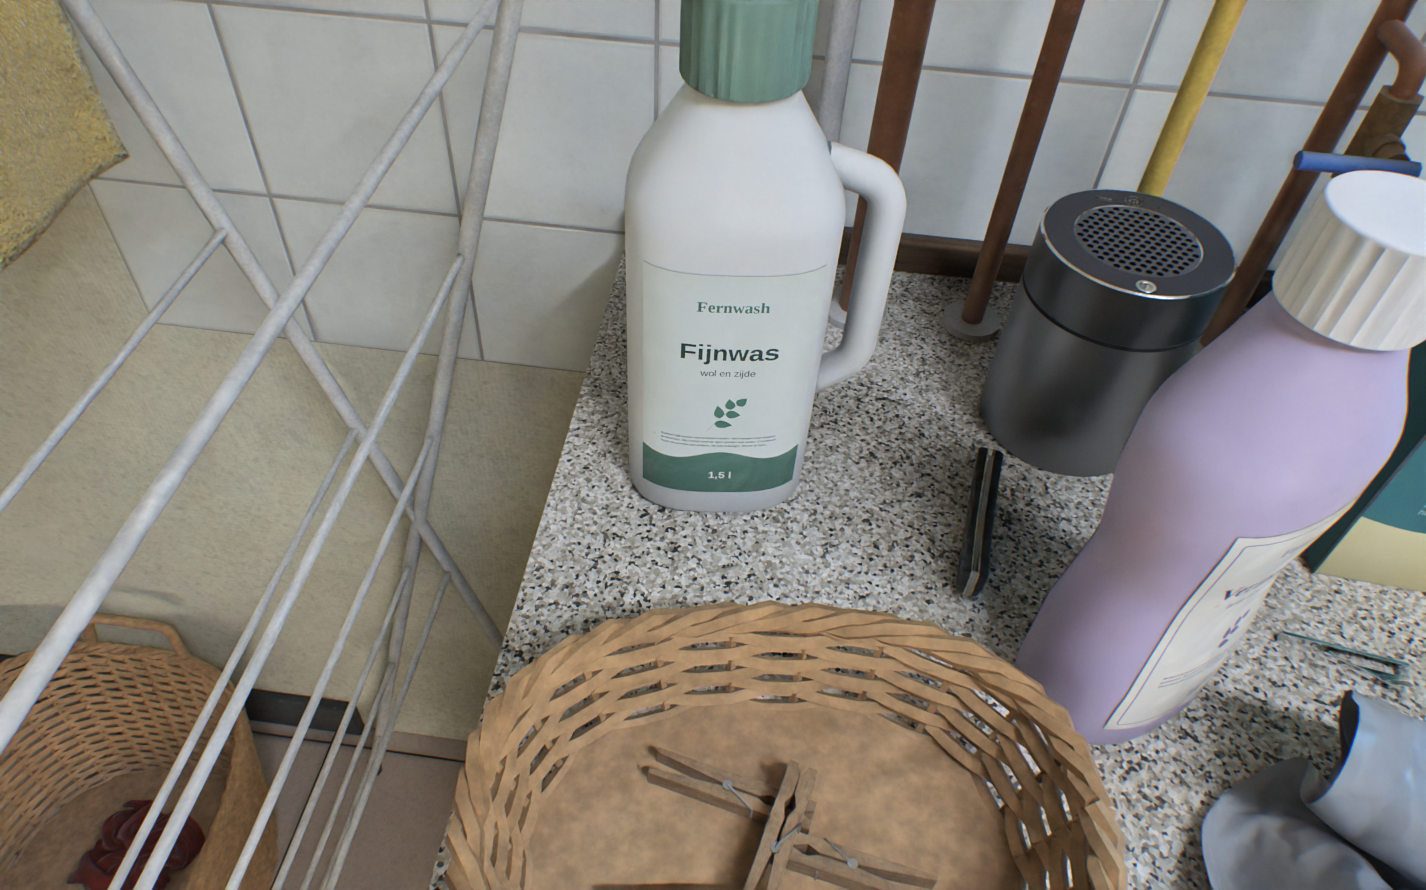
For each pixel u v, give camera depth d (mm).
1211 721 471
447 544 1056
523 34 637
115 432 991
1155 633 397
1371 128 494
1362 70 517
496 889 362
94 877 1198
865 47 614
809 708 458
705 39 375
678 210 411
